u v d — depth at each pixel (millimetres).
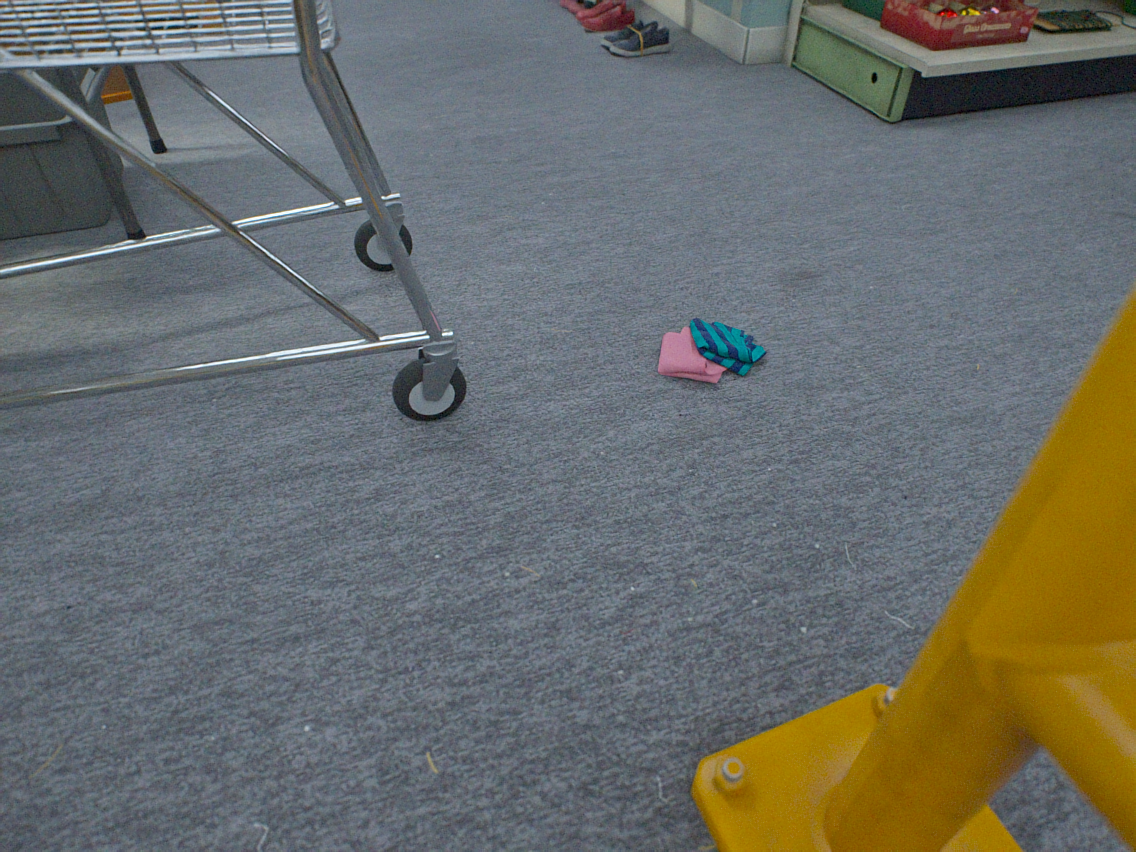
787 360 1141
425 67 2156
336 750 695
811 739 673
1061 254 1391
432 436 1011
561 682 749
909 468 973
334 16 683
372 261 1292
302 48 665
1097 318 1234
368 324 1202
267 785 671
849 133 1815
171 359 1132
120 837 637
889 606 817
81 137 1366
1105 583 306
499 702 732
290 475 955
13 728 707
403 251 843
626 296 1268
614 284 1295
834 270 1337
